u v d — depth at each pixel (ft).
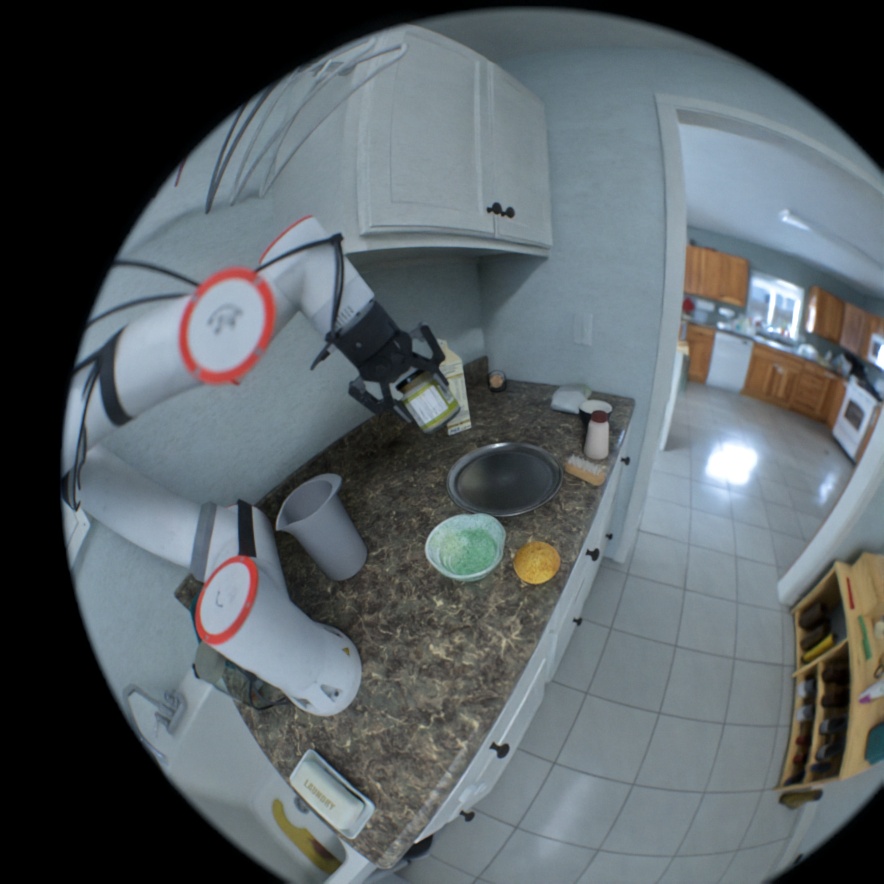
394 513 1.861
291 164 0.526
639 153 1.443
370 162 0.619
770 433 8.565
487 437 2.592
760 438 8.254
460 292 2.921
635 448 3.602
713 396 11.106
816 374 8.476
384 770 0.656
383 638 1.167
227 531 0.754
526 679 1.357
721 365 11.134
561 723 2.892
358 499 1.984
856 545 2.399
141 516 0.340
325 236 0.588
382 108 0.400
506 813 1.853
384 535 1.703
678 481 6.620
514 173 1.505
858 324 5.744
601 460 2.249
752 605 3.835
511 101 0.940
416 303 2.422
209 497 1.102
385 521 1.801
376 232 0.910
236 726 0.764
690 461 7.269
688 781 1.880
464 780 0.832
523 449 2.380
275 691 0.804
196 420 0.926
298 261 0.548
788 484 6.249
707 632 3.651
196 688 0.618
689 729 2.514
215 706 0.667
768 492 6.066
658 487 6.483
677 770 2.067
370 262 1.683
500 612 1.305
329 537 1.218
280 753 0.542
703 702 2.781
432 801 0.581
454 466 2.187
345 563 1.341
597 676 3.394
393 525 1.772
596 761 2.408
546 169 1.798
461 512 1.856
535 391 3.419
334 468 2.079
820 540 2.984
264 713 0.679
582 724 2.855
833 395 8.387
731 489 6.266
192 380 0.314
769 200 3.195
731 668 3.073
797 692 2.230
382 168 0.692
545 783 2.212
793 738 1.656
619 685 3.245
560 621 1.890
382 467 2.302
